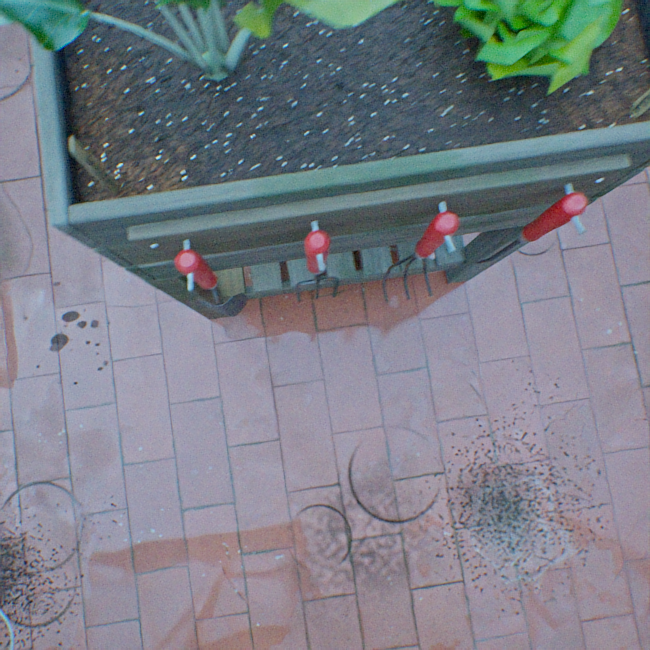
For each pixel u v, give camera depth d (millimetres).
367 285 1310
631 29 562
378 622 1227
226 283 1121
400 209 569
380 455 1267
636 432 1271
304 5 339
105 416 1279
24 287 1312
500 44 489
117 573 1241
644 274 1311
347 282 1165
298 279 1121
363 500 1256
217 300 719
